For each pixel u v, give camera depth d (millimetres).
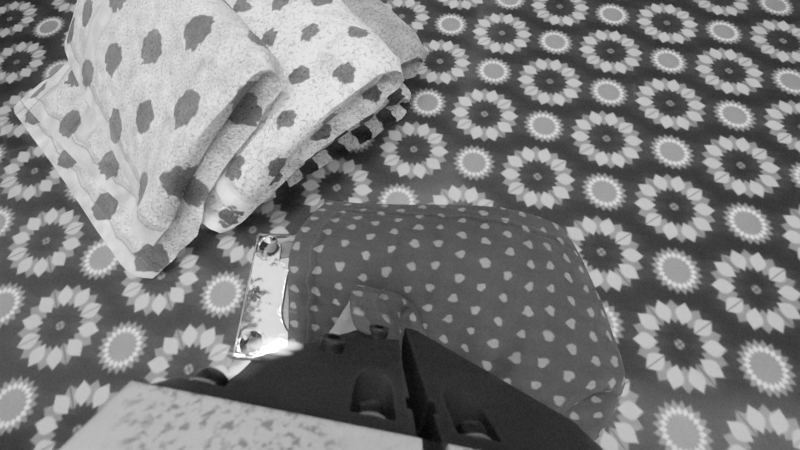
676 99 208
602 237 176
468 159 197
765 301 162
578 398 118
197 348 161
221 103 135
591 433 137
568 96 212
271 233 167
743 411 145
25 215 191
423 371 76
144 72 160
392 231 136
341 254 129
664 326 159
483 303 125
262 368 60
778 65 216
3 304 172
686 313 161
